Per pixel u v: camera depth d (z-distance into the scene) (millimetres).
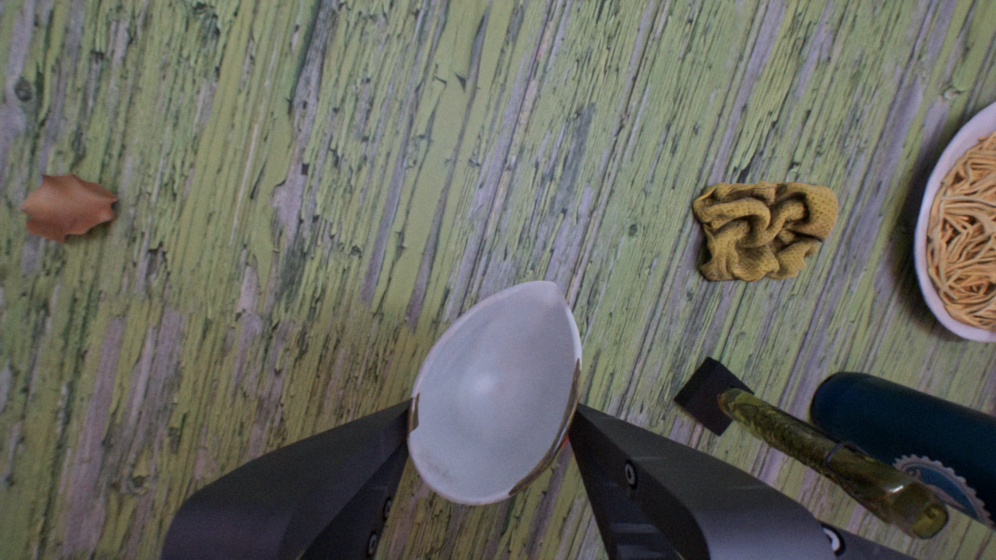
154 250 252
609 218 301
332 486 77
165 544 62
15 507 260
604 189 297
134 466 269
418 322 288
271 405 279
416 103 266
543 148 285
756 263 308
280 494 68
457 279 288
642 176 301
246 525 63
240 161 253
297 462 81
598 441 105
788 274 312
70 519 267
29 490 260
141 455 269
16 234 238
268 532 62
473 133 275
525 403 148
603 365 319
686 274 319
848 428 325
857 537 79
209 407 272
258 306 268
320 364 280
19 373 249
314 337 277
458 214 281
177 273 256
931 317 370
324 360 280
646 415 333
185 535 62
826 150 325
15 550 264
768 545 60
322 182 263
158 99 240
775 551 59
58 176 230
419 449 115
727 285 328
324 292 274
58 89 231
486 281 292
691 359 332
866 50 318
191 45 239
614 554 96
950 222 326
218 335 266
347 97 258
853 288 350
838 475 215
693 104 299
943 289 338
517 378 153
